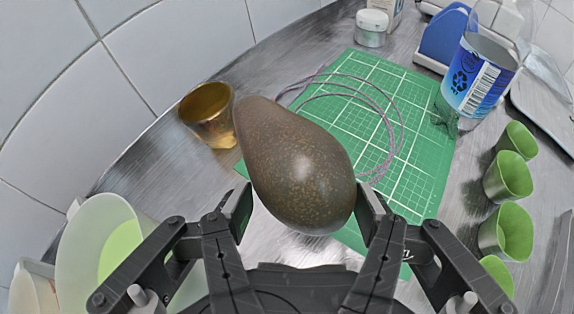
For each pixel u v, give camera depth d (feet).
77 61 0.442
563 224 0.394
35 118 0.383
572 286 0.231
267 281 0.191
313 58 1.118
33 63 0.311
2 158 0.297
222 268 0.183
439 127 0.766
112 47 0.524
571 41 0.763
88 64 0.480
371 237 0.311
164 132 0.820
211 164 0.809
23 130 0.353
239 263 0.191
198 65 0.866
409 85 0.918
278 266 0.215
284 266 0.215
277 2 0.993
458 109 0.604
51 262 0.503
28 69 0.303
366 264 0.183
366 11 1.024
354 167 0.721
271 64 1.129
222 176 0.773
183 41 0.741
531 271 0.380
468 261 0.172
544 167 0.567
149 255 0.207
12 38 0.213
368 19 0.997
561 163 0.545
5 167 0.313
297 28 1.129
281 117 0.400
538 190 0.526
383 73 0.982
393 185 0.665
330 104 0.896
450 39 0.775
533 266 0.385
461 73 0.528
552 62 0.940
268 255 0.602
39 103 0.380
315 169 0.322
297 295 0.174
